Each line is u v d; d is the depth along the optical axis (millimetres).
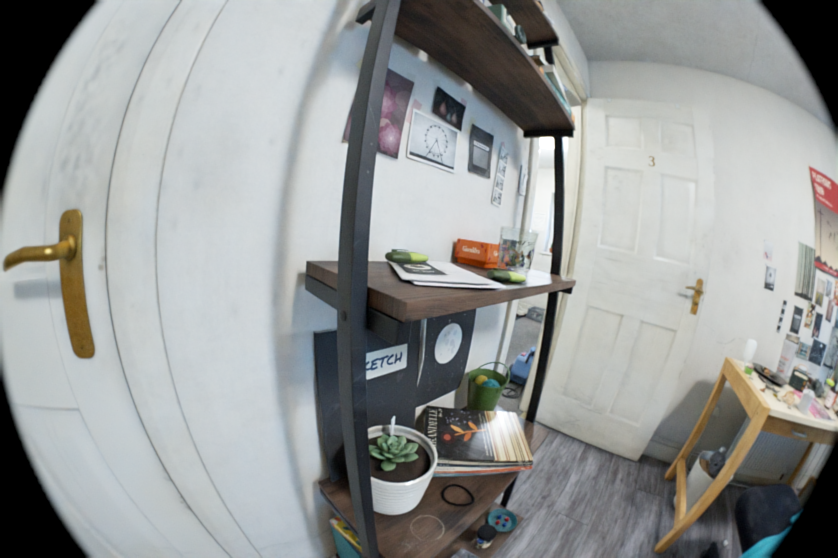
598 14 721
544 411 1470
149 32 77
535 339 3076
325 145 313
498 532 592
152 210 169
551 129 567
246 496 301
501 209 660
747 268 708
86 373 116
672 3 341
